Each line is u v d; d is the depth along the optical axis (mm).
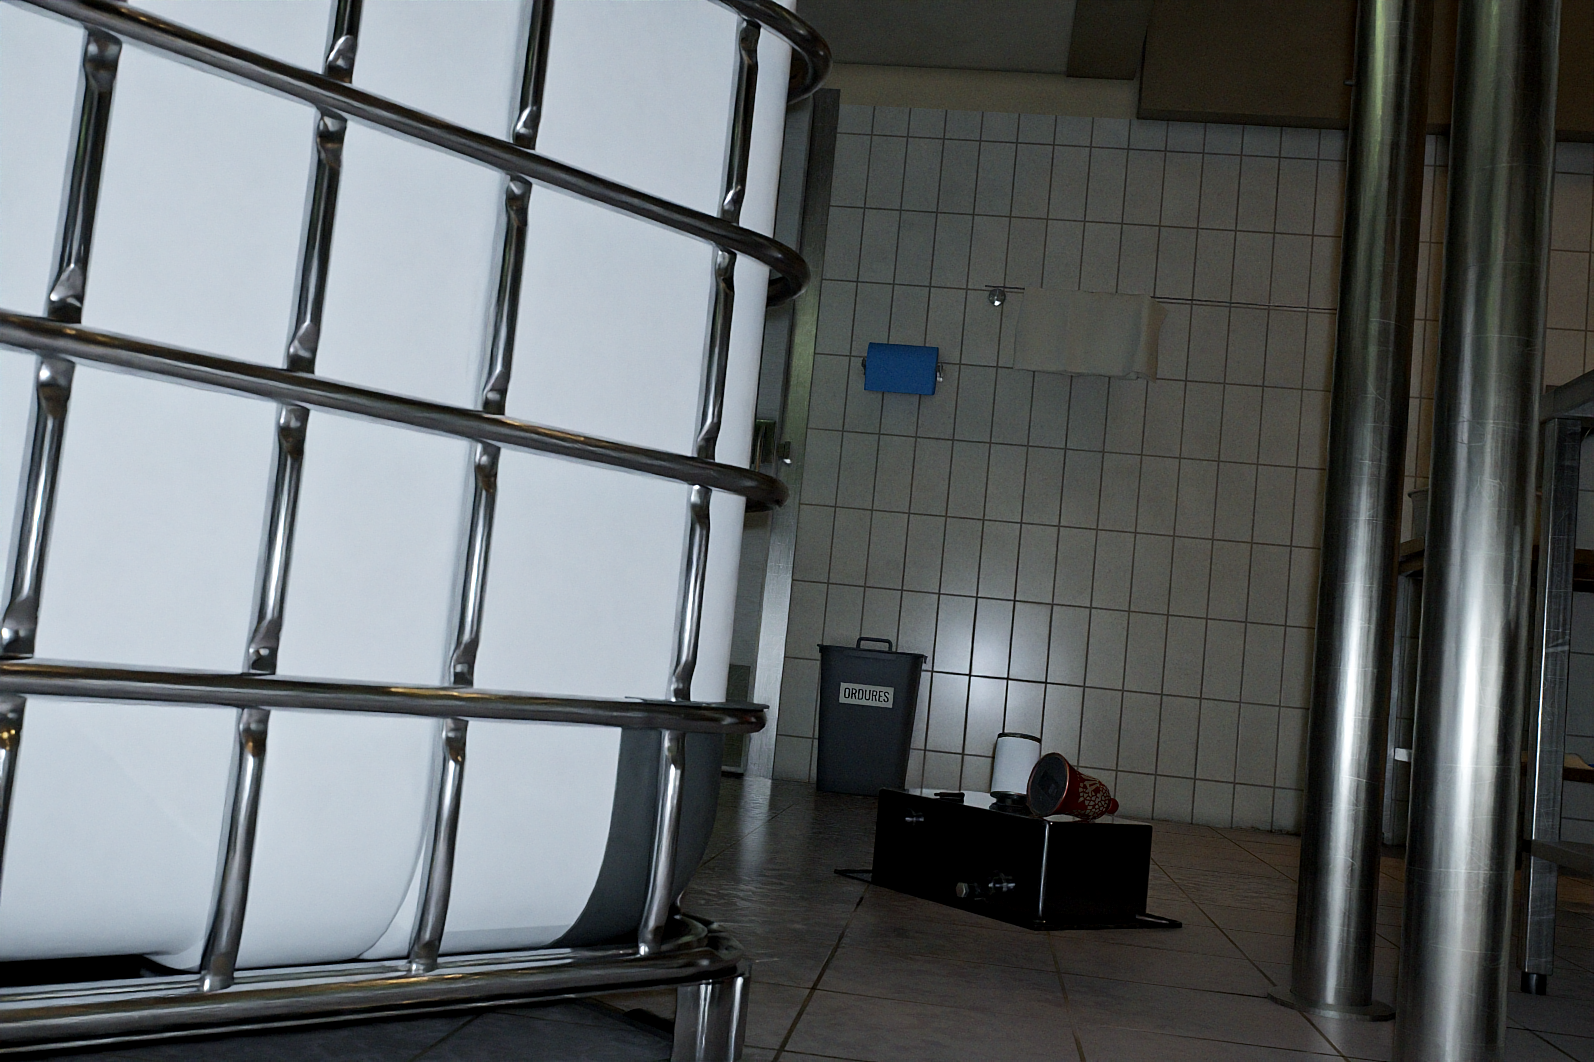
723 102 1371
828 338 5036
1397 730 4698
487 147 1160
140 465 1015
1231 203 4925
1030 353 4810
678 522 1336
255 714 1055
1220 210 4927
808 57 1436
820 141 5104
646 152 1310
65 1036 954
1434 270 4828
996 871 2523
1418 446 4778
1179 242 4932
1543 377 4755
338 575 1113
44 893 1001
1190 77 4882
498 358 1182
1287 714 4742
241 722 1050
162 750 1035
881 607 4924
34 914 1004
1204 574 4815
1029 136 5026
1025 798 2740
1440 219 4842
